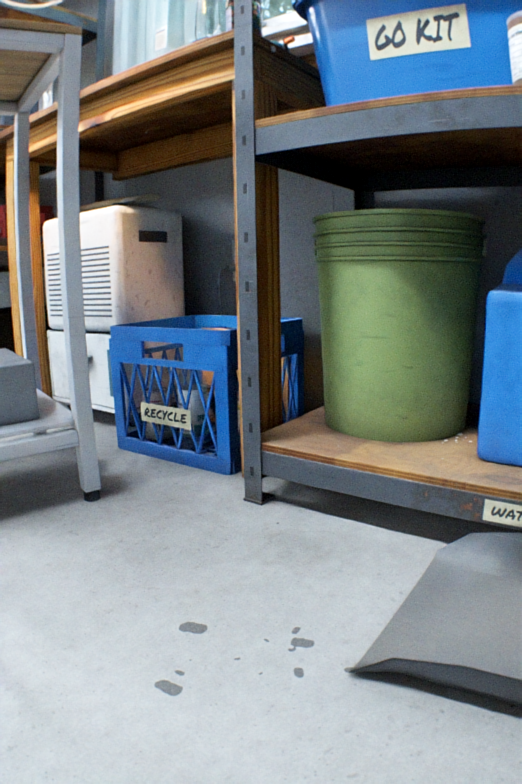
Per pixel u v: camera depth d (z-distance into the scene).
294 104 0.984
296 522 0.816
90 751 0.376
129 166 1.546
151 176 1.554
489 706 0.415
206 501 0.899
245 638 0.541
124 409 1.152
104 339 1.274
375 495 0.756
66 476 1.011
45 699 0.433
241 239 0.796
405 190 1.126
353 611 0.584
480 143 0.783
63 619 0.563
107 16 1.536
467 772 0.345
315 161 0.954
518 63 0.538
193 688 0.464
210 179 1.428
